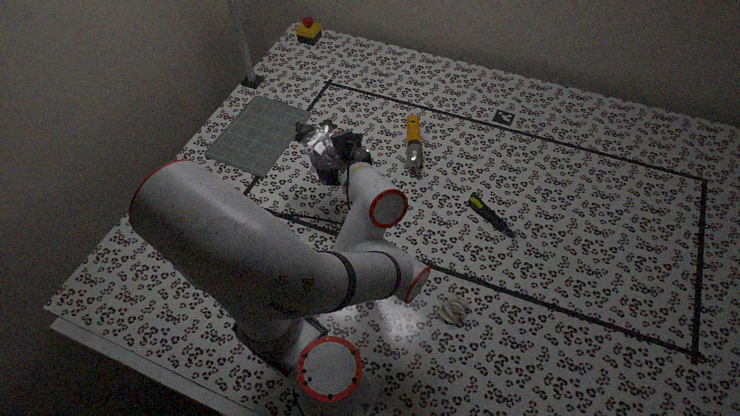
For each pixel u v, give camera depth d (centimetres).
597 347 107.3
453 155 142.2
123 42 137.2
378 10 171.3
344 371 83.8
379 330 111.1
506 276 118.3
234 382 105.1
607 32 144.8
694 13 131.5
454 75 163.5
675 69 145.0
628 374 103.7
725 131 144.7
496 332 110.0
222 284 50.2
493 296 115.3
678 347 106.8
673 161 138.4
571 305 113.4
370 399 98.5
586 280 117.1
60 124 126.7
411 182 136.6
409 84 161.5
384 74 164.9
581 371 104.3
